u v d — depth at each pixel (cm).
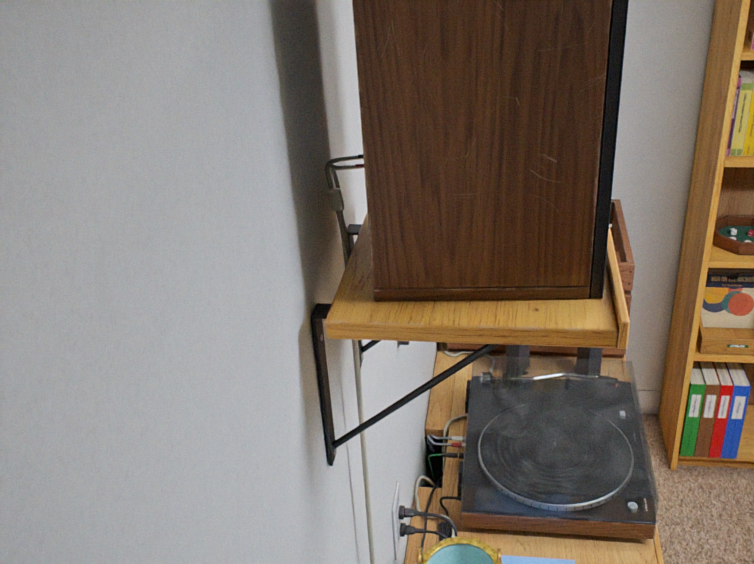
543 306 70.2
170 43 43.4
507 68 61.4
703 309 264.8
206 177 48.9
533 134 63.8
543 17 59.4
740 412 261.5
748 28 213.0
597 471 154.4
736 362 267.7
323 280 80.1
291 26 66.7
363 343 103.0
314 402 77.5
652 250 272.5
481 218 67.6
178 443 45.6
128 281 39.2
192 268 47.0
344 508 93.2
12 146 29.9
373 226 68.7
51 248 32.6
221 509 52.8
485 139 64.2
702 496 267.1
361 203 99.5
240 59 54.5
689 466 279.4
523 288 70.7
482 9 59.4
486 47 60.7
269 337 62.5
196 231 47.5
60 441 33.5
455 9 59.5
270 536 63.9
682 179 259.0
